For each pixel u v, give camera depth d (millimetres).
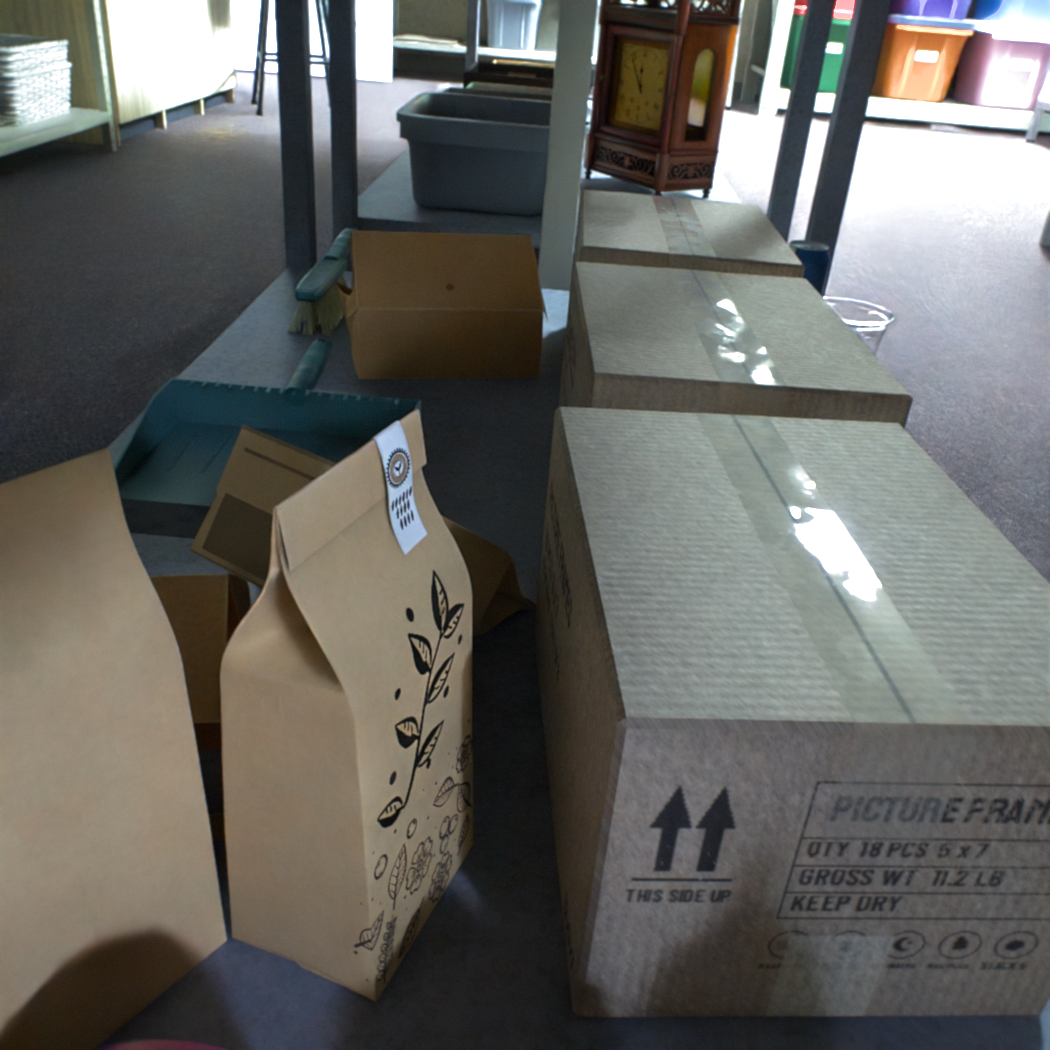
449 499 890
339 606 381
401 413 968
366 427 977
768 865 411
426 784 458
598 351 727
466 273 1135
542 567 672
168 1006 448
